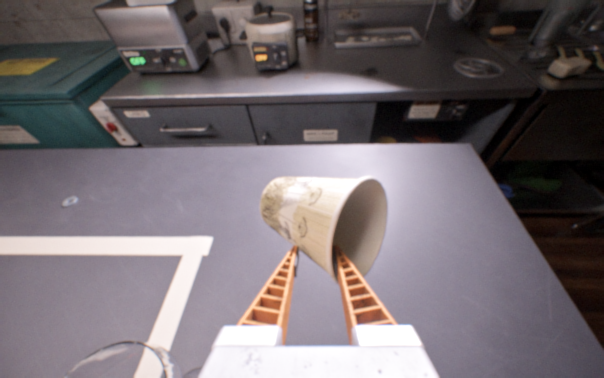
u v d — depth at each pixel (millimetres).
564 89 688
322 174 531
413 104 777
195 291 375
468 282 363
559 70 734
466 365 298
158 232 451
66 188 542
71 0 1062
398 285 365
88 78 835
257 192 505
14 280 402
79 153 627
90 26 1143
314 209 171
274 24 753
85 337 340
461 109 784
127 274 399
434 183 497
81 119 852
